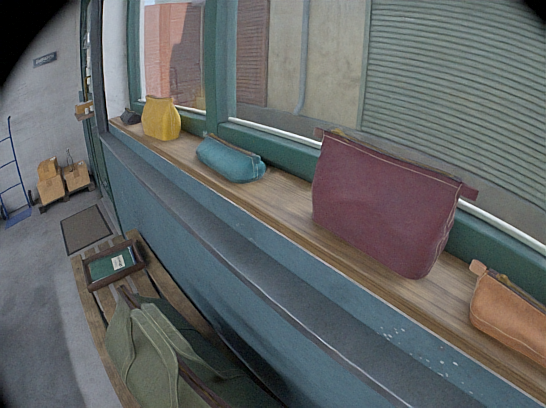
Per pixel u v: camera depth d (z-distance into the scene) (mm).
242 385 549
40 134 2283
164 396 493
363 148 341
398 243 322
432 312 291
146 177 714
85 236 1987
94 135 1908
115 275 1005
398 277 336
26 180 2369
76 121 2584
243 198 475
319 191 391
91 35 884
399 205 316
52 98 2192
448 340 279
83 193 2628
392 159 318
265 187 509
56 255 1777
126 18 925
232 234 514
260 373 772
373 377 303
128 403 636
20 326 1194
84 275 974
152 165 783
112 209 2105
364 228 355
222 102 654
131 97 1154
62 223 2134
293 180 536
